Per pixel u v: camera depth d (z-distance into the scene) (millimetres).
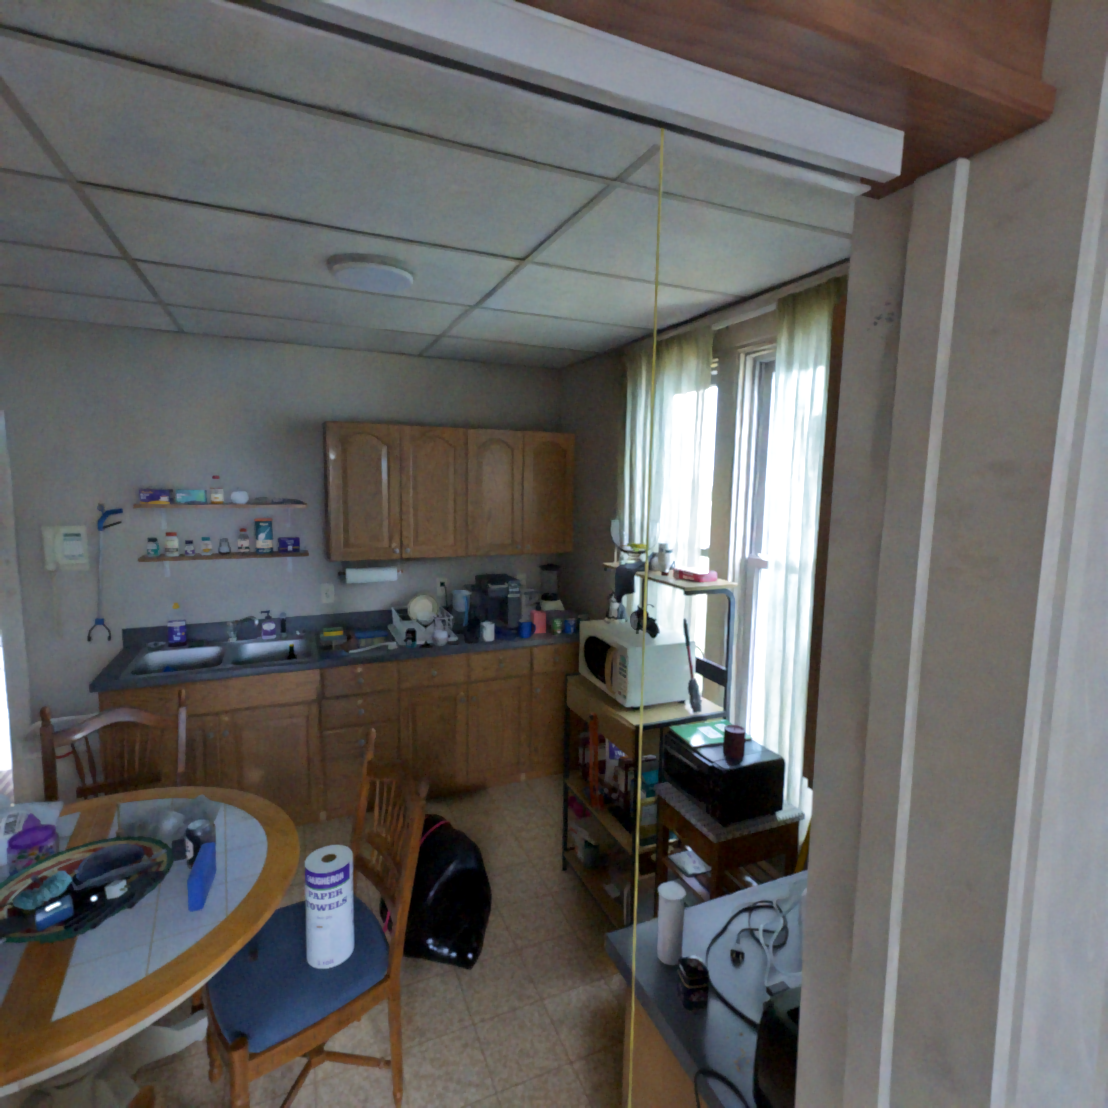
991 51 383
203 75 1143
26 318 2986
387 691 3268
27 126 1324
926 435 467
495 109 1218
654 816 2335
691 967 1108
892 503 495
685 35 325
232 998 1627
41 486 3078
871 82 362
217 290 2474
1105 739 457
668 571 2500
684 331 2781
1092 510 417
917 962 504
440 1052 2009
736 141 374
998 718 439
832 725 571
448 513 3578
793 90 369
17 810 1834
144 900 1593
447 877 2392
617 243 1892
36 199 1689
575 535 3967
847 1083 559
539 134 1301
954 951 475
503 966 2353
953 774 470
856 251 533
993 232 433
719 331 2581
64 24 1031
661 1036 1155
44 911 1438
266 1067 1533
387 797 3318
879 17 334
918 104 383
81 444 3121
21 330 2983
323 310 2730
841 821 566
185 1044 1982
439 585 3928
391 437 3401
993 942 449
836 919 576
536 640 3552
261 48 1066
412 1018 2130
